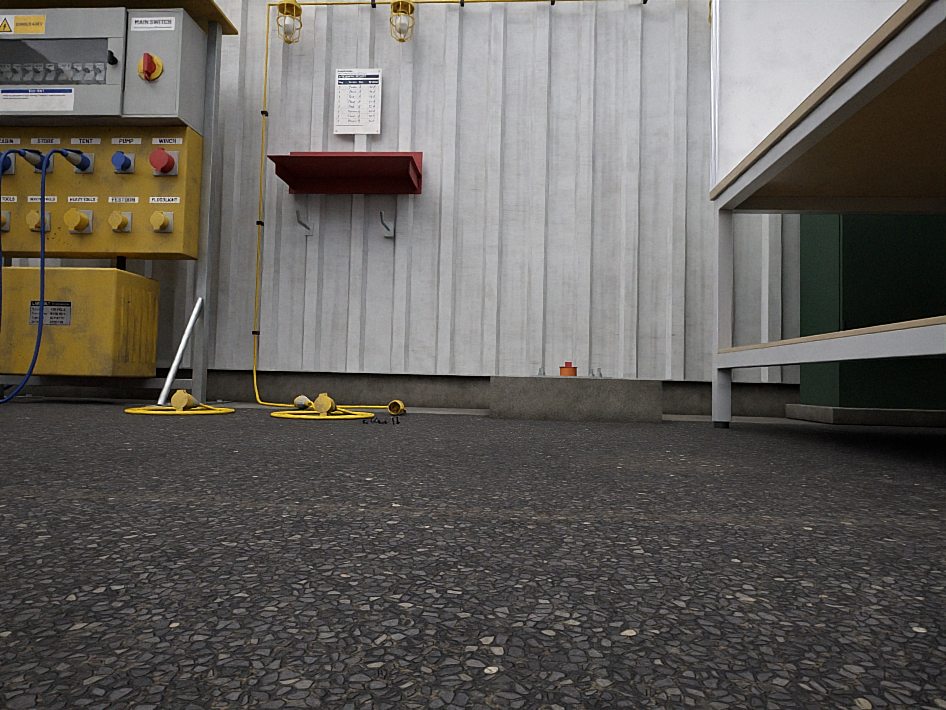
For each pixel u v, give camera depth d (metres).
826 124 1.213
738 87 1.886
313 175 2.665
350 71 2.692
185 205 2.309
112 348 2.165
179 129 2.316
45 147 2.348
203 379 2.394
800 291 2.477
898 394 2.151
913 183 1.668
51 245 2.329
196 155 2.379
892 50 0.980
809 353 1.234
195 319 2.339
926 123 1.293
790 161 1.416
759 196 1.811
